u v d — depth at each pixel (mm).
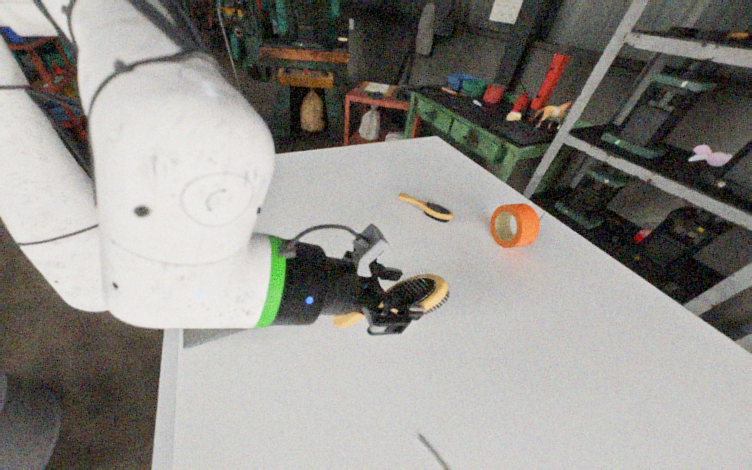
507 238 909
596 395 582
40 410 1009
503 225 932
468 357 623
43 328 1335
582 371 619
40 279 1534
